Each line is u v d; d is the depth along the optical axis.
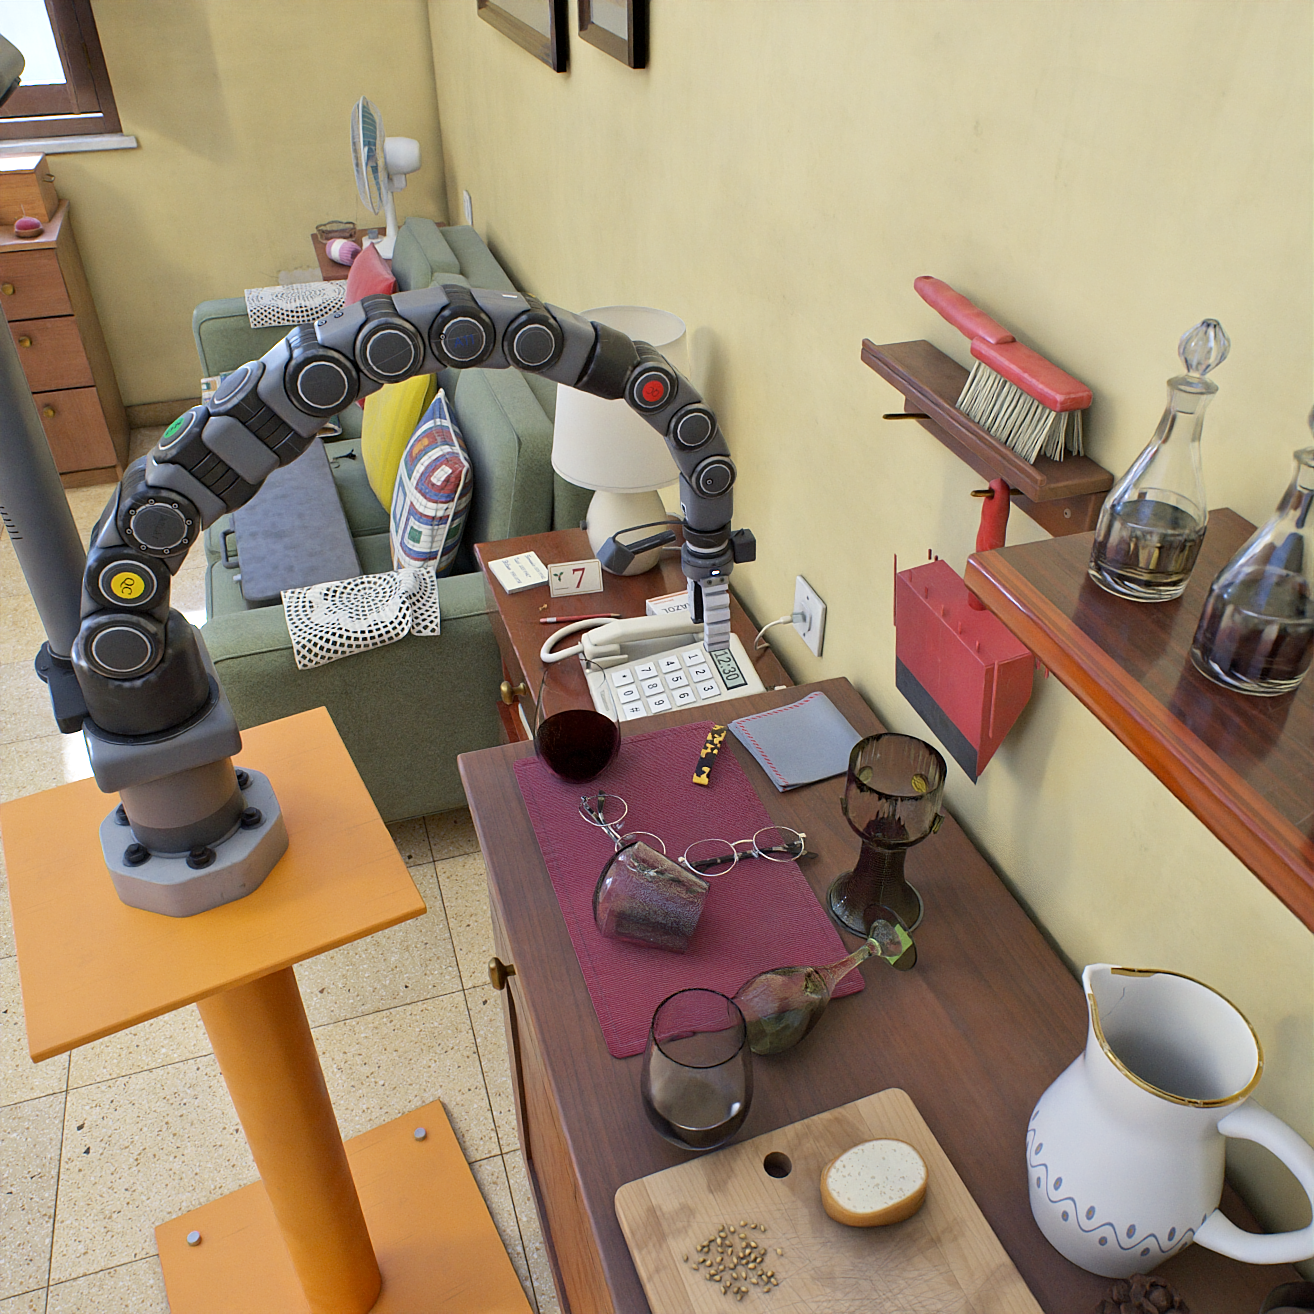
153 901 1.049
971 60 0.965
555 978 1.043
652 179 1.806
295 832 1.144
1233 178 0.728
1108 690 0.621
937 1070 0.967
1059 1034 0.995
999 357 0.922
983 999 1.025
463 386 2.306
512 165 2.777
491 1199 1.767
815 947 1.068
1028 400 0.902
